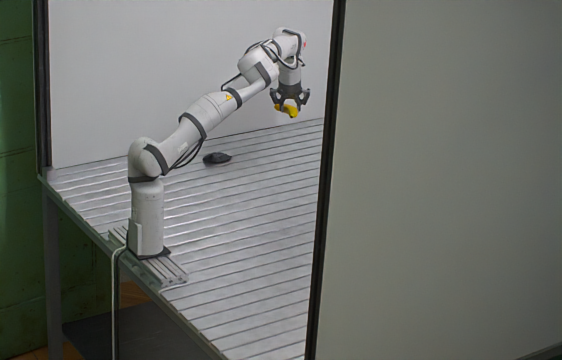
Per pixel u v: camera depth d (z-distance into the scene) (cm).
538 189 255.4
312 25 406.2
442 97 226.9
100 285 429.2
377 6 208.5
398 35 214.1
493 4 224.5
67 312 423.9
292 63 349.1
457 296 254.6
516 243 258.7
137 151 301.5
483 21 224.8
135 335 392.7
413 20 214.6
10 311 406.9
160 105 385.0
